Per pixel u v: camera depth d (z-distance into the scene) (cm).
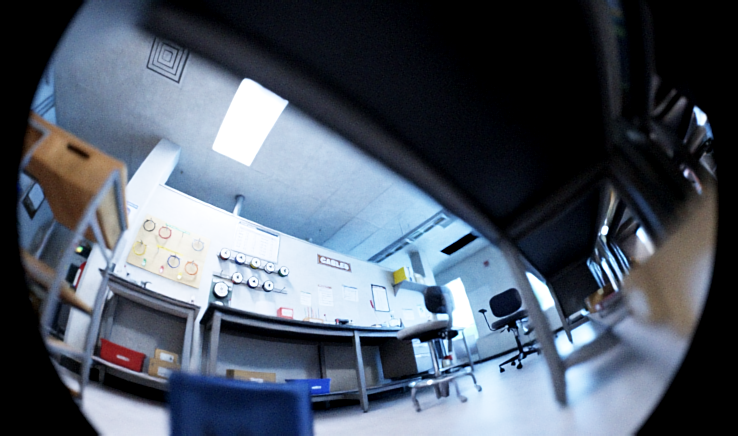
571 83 40.7
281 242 282.4
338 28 31.8
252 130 240.1
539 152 59.0
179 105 192.6
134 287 97.5
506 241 84.0
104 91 137.7
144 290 101.8
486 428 54.1
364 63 37.3
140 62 138.5
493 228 78.7
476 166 60.7
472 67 39.1
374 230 421.5
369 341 262.5
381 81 40.5
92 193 43.9
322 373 200.6
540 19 29.4
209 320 143.7
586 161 64.6
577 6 24.7
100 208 50.6
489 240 96.5
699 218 5.4
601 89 39.1
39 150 24.2
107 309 97.9
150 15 17.3
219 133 232.6
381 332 215.4
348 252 467.6
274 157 274.4
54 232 165.1
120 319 103.7
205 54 29.6
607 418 18.9
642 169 45.8
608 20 28.6
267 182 302.6
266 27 29.2
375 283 358.9
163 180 208.0
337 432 89.4
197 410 33.6
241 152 258.9
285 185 311.5
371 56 36.4
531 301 66.9
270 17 28.1
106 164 51.4
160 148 205.0
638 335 20.4
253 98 211.8
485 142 54.5
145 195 168.9
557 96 44.0
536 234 103.0
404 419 103.8
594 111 47.1
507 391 97.3
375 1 28.7
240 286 210.6
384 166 56.9
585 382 47.9
